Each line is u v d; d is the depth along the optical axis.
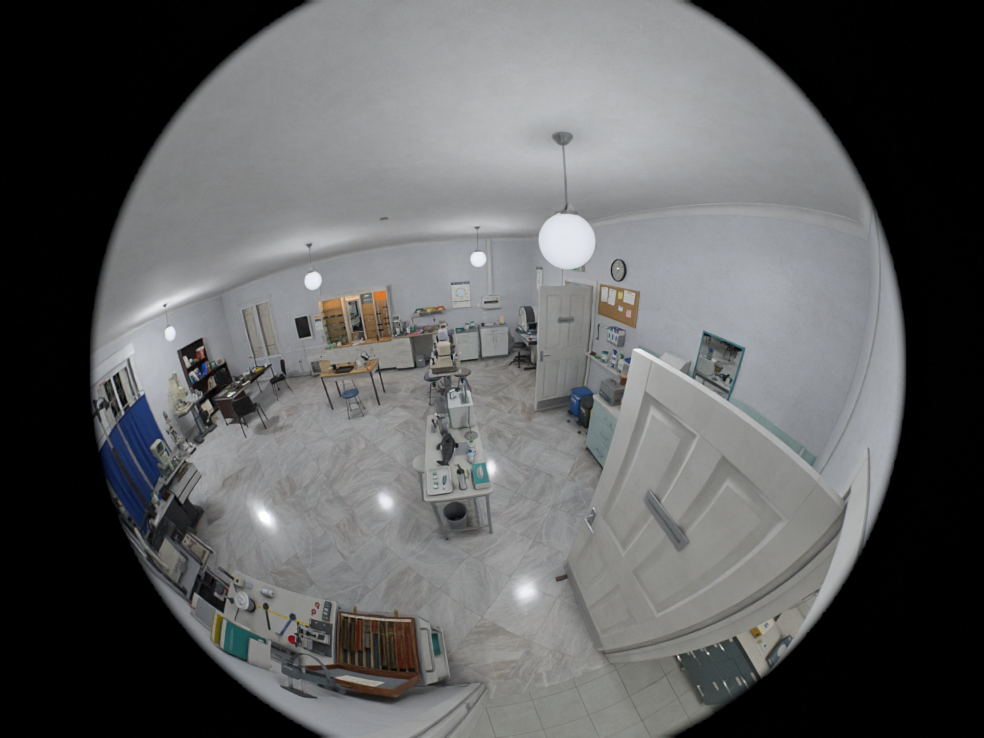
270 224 1.283
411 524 2.106
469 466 1.984
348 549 1.696
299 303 4.918
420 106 0.548
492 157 1.125
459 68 0.360
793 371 0.824
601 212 2.415
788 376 0.871
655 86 0.308
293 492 2.188
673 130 0.527
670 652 0.348
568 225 0.924
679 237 1.724
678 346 2.024
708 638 0.232
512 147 0.993
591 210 2.381
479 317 6.216
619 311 2.900
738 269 1.199
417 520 2.160
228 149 0.240
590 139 0.820
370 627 0.659
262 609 0.440
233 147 0.253
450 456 2.042
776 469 0.270
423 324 5.965
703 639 0.249
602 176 1.305
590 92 0.452
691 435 0.588
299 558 1.412
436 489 1.737
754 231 0.937
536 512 2.264
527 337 5.426
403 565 1.658
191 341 2.788
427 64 0.317
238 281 3.342
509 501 2.420
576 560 1.409
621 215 2.376
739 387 1.344
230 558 0.939
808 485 0.164
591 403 3.391
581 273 3.681
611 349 3.204
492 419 3.877
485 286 5.936
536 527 2.091
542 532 2.031
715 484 0.468
